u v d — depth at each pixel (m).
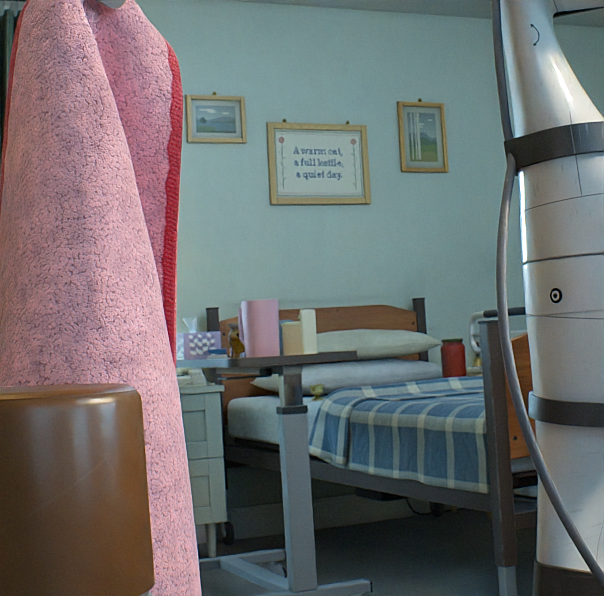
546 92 0.661
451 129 5.438
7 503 0.263
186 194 4.835
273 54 5.119
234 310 4.833
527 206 0.665
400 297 5.171
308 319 3.348
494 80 5.590
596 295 0.627
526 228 0.666
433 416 3.117
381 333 4.549
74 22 0.417
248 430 4.365
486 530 4.494
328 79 5.212
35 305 0.380
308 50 5.195
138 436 0.293
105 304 0.377
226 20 5.052
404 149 5.290
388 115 5.309
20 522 0.263
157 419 0.373
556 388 0.636
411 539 4.414
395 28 5.407
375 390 3.787
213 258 4.835
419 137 5.349
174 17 4.952
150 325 0.385
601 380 0.624
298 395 3.207
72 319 0.374
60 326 0.374
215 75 4.985
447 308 5.261
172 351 0.431
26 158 0.407
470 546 4.179
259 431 4.263
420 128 5.360
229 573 3.941
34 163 0.402
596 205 0.636
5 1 4.649
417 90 5.397
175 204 0.438
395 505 4.965
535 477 3.189
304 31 5.203
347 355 3.240
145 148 0.440
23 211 0.401
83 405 0.276
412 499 5.004
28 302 0.383
